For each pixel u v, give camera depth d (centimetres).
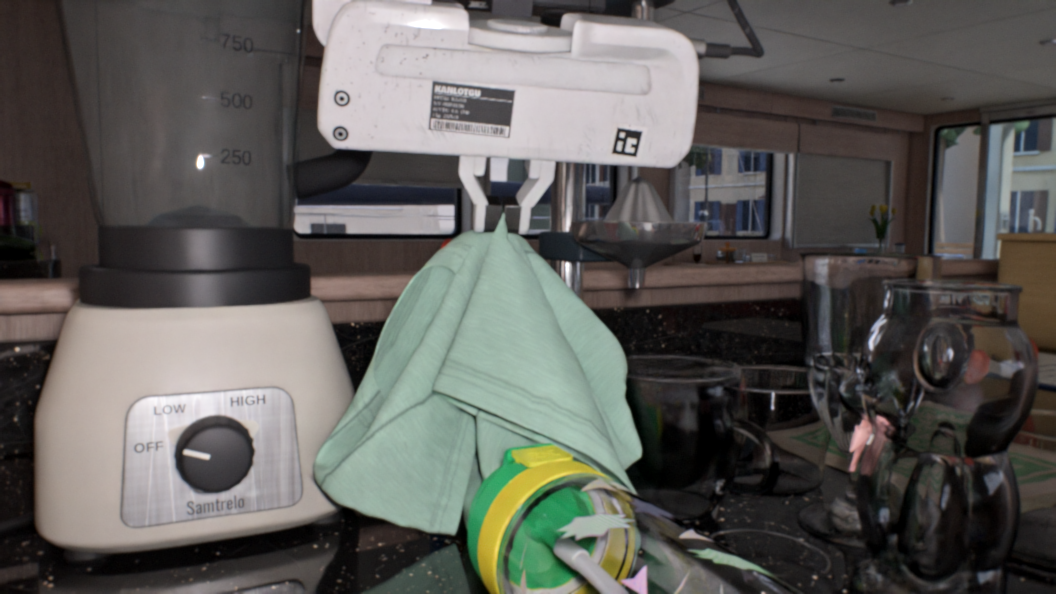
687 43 39.8
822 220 530.8
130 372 39.4
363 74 39.0
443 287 45.9
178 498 39.7
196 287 41.4
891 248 576.9
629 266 61.4
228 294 42.2
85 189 303.3
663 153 42.8
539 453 34.9
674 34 39.5
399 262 374.1
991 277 130.1
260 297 43.5
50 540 39.5
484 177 391.0
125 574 38.4
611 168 449.4
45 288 57.1
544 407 39.8
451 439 43.3
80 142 301.1
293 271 45.6
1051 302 115.0
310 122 345.0
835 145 524.7
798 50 368.5
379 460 41.1
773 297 101.8
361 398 43.1
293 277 45.6
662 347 90.2
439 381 41.2
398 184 366.6
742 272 94.8
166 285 41.1
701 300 95.7
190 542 40.6
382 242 368.8
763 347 99.2
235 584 37.5
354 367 70.9
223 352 41.3
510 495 32.5
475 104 40.3
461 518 46.3
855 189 547.0
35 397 58.0
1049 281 115.1
